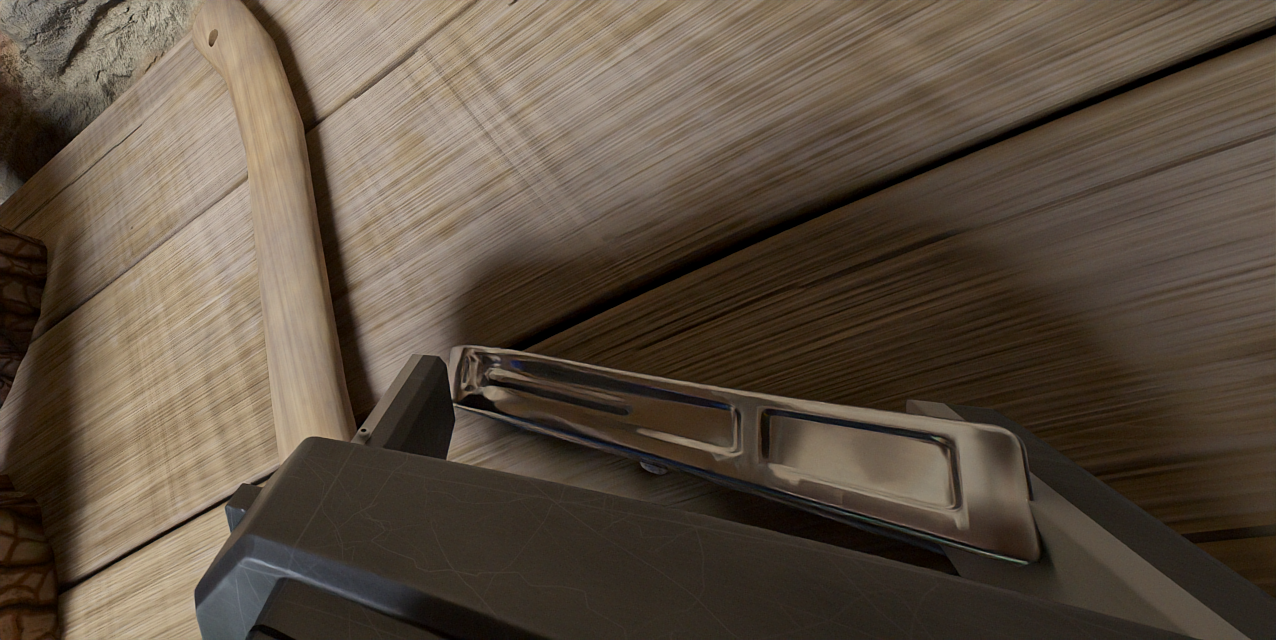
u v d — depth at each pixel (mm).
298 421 170
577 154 174
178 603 200
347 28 250
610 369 122
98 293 289
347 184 220
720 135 155
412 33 227
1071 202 123
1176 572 69
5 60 348
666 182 158
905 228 132
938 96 137
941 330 125
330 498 79
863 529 115
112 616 214
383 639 61
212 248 251
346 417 168
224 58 262
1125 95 126
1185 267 115
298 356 178
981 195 129
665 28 173
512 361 134
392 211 204
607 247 160
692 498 134
